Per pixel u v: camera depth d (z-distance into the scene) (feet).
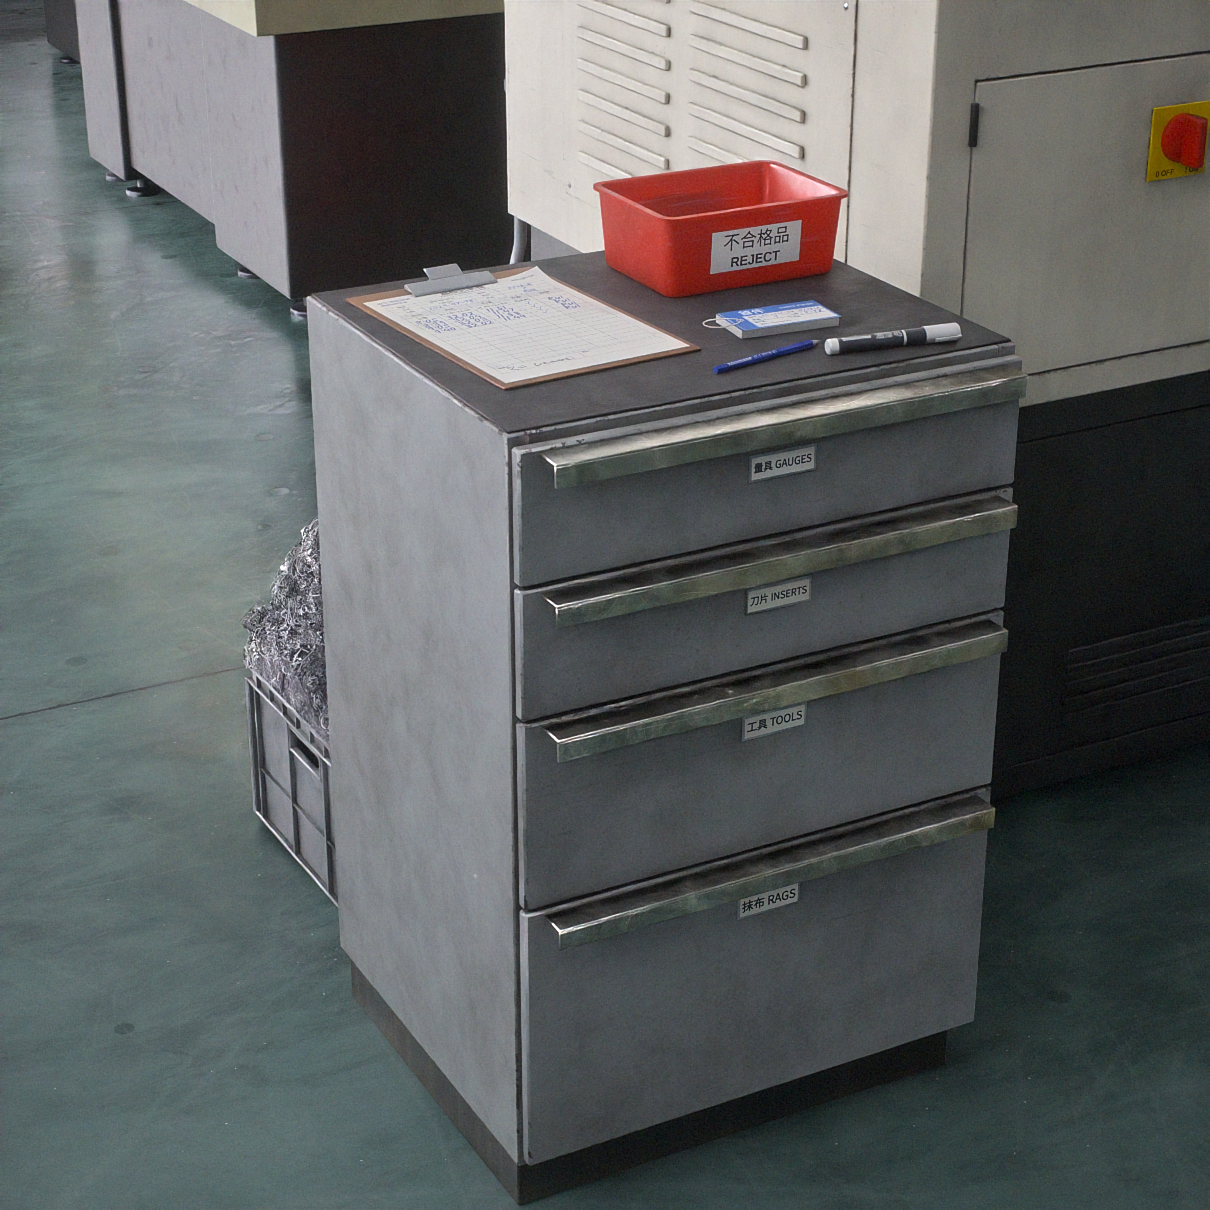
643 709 7.743
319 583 10.076
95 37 20.413
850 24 9.560
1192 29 9.668
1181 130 9.758
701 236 8.391
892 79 9.399
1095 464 10.414
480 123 17.714
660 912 8.005
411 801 8.577
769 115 10.217
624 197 8.548
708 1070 8.528
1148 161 9.803
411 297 8.431
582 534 7.443
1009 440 8.122
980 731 8.553
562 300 8.403
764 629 7.920
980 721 8.535
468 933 8.334
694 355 7.906
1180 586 10.930
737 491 7.663
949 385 7.810
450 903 8.432
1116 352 10.104
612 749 7.804
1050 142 9.539
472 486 7.546
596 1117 8.357
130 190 20.760
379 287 8.577
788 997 8.583
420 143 17.546
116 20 19.979
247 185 17.815
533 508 7.324
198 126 18.731
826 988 8.656
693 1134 8.793
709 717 7.801
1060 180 9.632
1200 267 10.152
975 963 8.975
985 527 8.063
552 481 7.320
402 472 8.040
